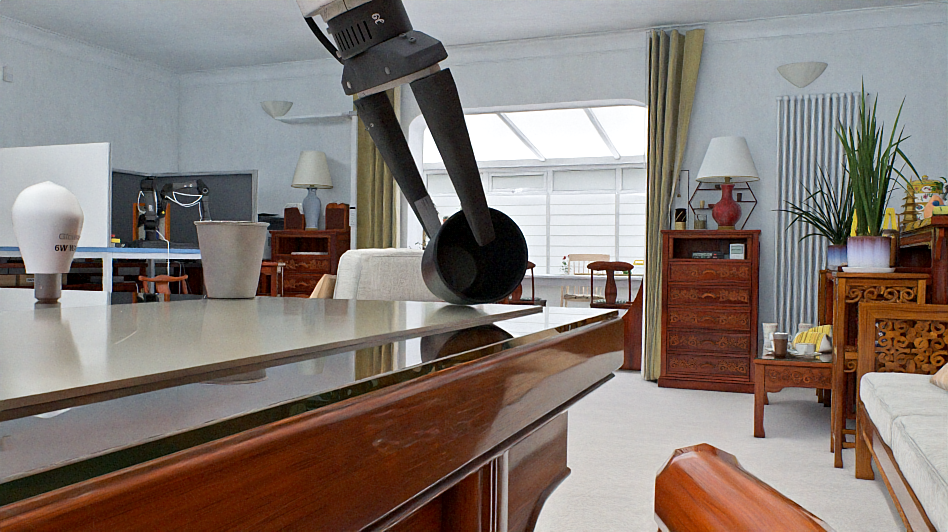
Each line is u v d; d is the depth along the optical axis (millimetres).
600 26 5844
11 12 5692
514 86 6388
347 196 6959
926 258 4948
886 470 2343
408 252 3630
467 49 6431
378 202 6581
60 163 4888
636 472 3297
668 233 5524
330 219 6694
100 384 240
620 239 10305
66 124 6441
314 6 573
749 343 5344
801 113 5612
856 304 3755
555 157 10568
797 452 3685
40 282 709
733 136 5336
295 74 7117
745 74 5746
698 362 5473
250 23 5884
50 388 229
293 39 6300
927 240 3582
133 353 314
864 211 3516
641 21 5710
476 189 592
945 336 3138
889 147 3436
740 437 3987
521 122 9302
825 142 5474
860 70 5473
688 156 5898
